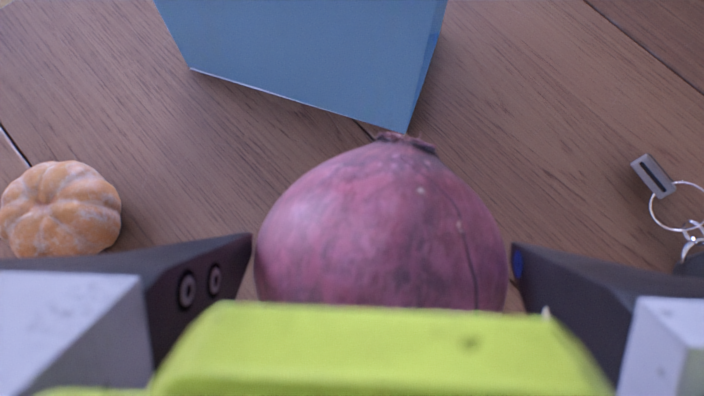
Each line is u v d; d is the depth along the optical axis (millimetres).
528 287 113
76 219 241
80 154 293
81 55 313
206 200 282
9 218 240
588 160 282
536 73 300
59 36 318
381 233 106
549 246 268
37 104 304
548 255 106
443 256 108
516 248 124
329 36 230
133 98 303
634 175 279
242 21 244
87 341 59
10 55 315
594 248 267
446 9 315
